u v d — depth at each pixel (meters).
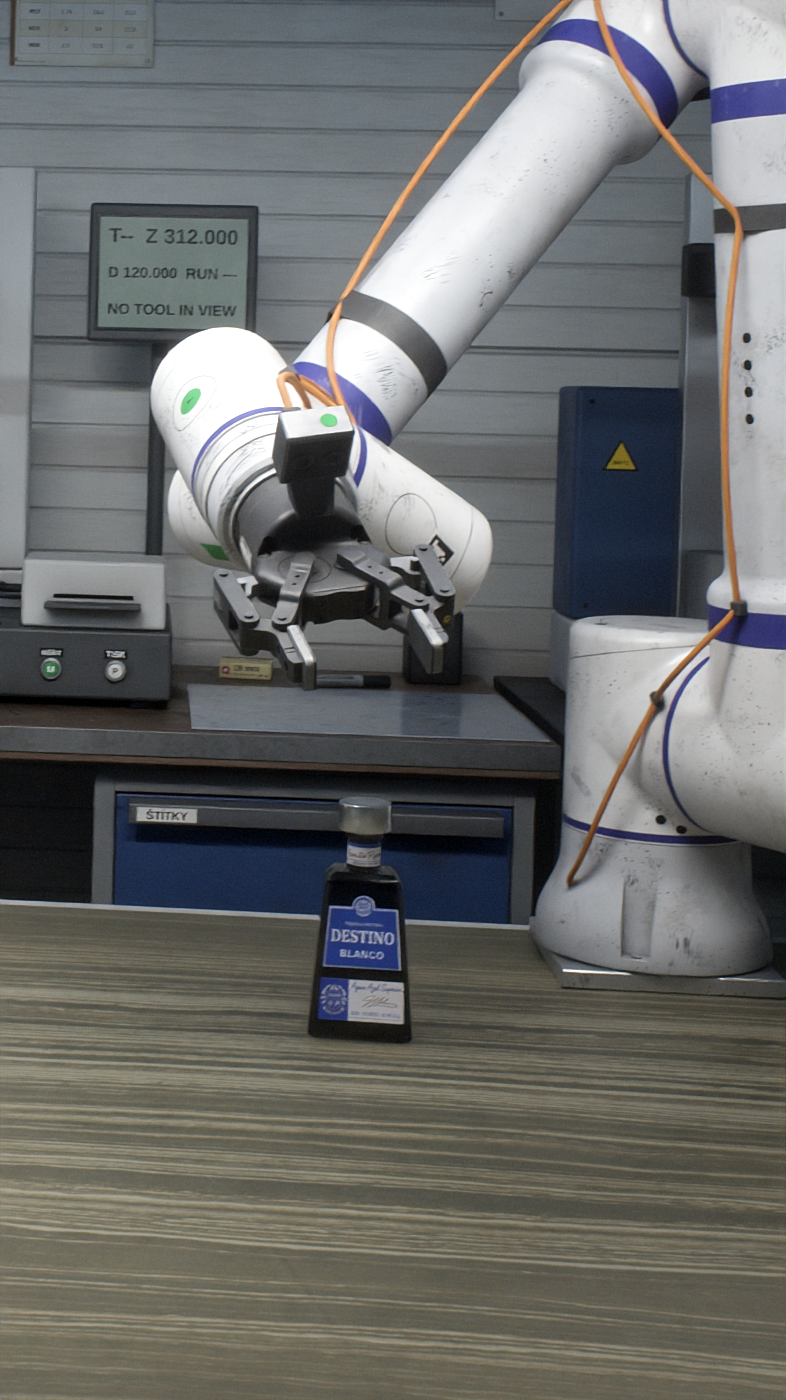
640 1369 1.082
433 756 2.471
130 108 3.110
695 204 2.753
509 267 1.668
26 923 1.953
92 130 3.115
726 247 1.663
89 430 3.126
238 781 2.529
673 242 3.060
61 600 2.654
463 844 2.512
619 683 1.798
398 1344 1.103
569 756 1.853
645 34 1.708
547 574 3.084
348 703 2.741
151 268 2.898
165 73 3.105
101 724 2.533
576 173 1.692
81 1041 1.603
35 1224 1.250
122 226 2.899
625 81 1.663
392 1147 1.393
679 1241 1.249
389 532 1.448
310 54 3.089
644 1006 1.734
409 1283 1.180
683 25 1.685
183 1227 1.251
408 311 1.634
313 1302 1.152
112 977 1.780
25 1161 1.351
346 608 1.263
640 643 1.788
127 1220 1.259
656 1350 1.104
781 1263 1.220
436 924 2.000
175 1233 1.242
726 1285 1.188
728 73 1.645
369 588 1.262
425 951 1.890
